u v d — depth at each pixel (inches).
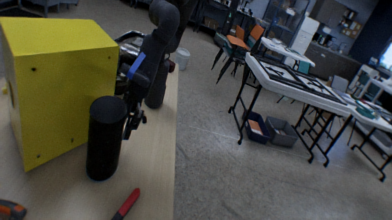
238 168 70.97
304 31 216.82
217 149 74.84
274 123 100.58
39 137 18.84
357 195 84.31
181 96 95.19
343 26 228.34
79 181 20.42
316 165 90.92
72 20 23.65
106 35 23.56
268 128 94.78
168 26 19.26
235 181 65.68
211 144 75.82
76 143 22.90
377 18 230.03
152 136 29.04
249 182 67.61
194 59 140.57
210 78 124.61
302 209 66.77
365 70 218.39
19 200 17.35
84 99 21.40
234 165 71.43
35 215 16.94
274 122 100.33
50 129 19.47
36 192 18.28
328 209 71.30
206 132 80.48
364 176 98.94
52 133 19.82
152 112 33.32
